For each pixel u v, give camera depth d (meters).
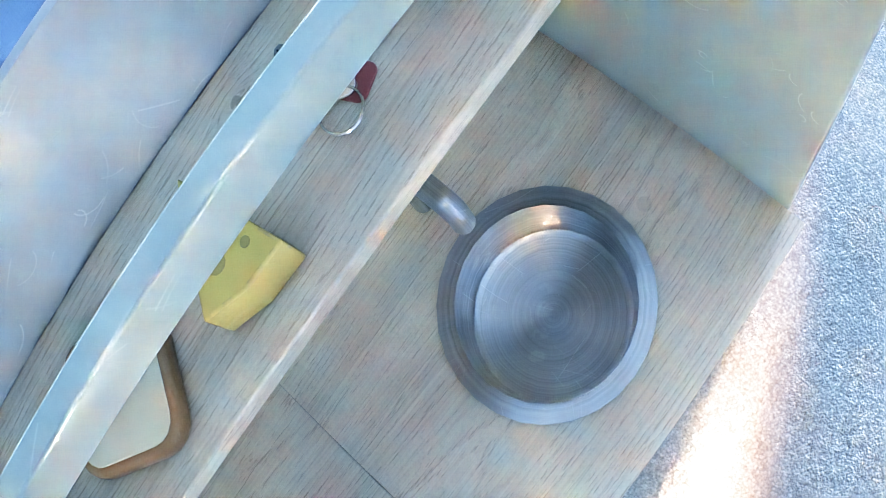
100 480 0.391
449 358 0.638
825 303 1.046
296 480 0.650
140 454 0.372
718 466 1.038
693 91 0.554
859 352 1.016
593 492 0.587
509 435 0.614
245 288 0.359
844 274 1.047
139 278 0.264
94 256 0.424
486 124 0.679
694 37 0.483
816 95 0.421
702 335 0.592
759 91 0.475
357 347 0.663
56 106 0.347
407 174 0.384
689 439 1.058
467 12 0.396
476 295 0.699
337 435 0.650
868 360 1.010
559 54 0.676
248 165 0.271
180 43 0.394
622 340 0.660
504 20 0.389
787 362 1.044
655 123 0.640
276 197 0.400
